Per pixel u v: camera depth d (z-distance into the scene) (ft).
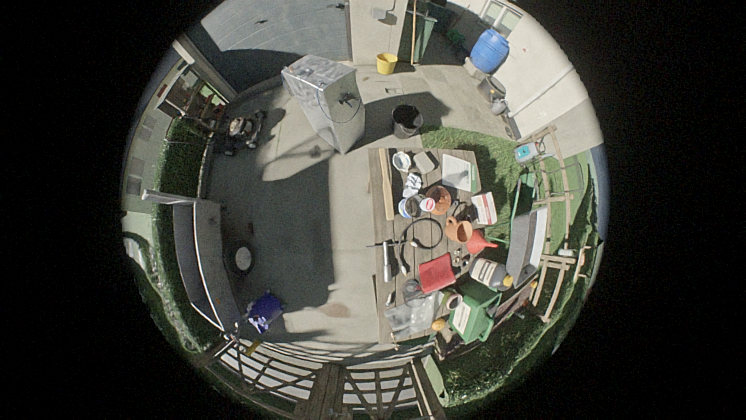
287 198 4.264
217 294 1.923
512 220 2.851
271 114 4.729
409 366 2.826
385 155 1.852
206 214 2.317
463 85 5.137
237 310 2.394
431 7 3.631
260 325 2.417
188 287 1.636
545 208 2.165
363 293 3.889
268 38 2.608
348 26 3.064
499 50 2.334
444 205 1.595
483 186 4.361
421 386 1.577
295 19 2.159
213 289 1.858
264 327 2.446
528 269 2.342
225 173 4.382
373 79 4.965
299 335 3.534
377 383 2.100
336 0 1.656
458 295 1.324
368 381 2.248
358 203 4.262
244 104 4.902
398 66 5.157
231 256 2.802
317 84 1.770
